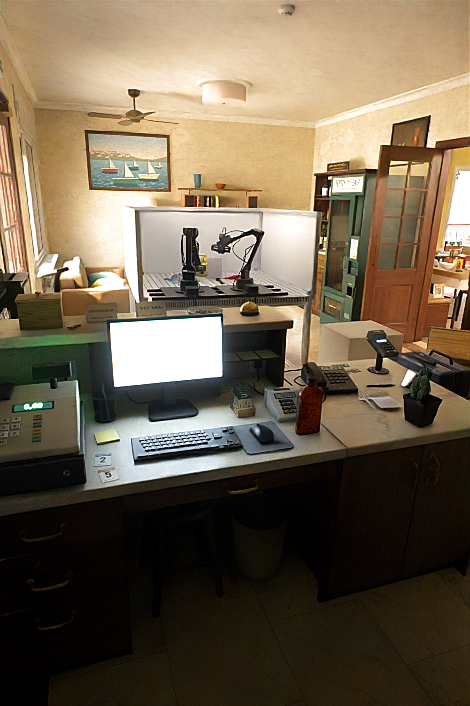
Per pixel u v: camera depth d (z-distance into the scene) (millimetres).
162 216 4147
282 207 7294
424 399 1704
